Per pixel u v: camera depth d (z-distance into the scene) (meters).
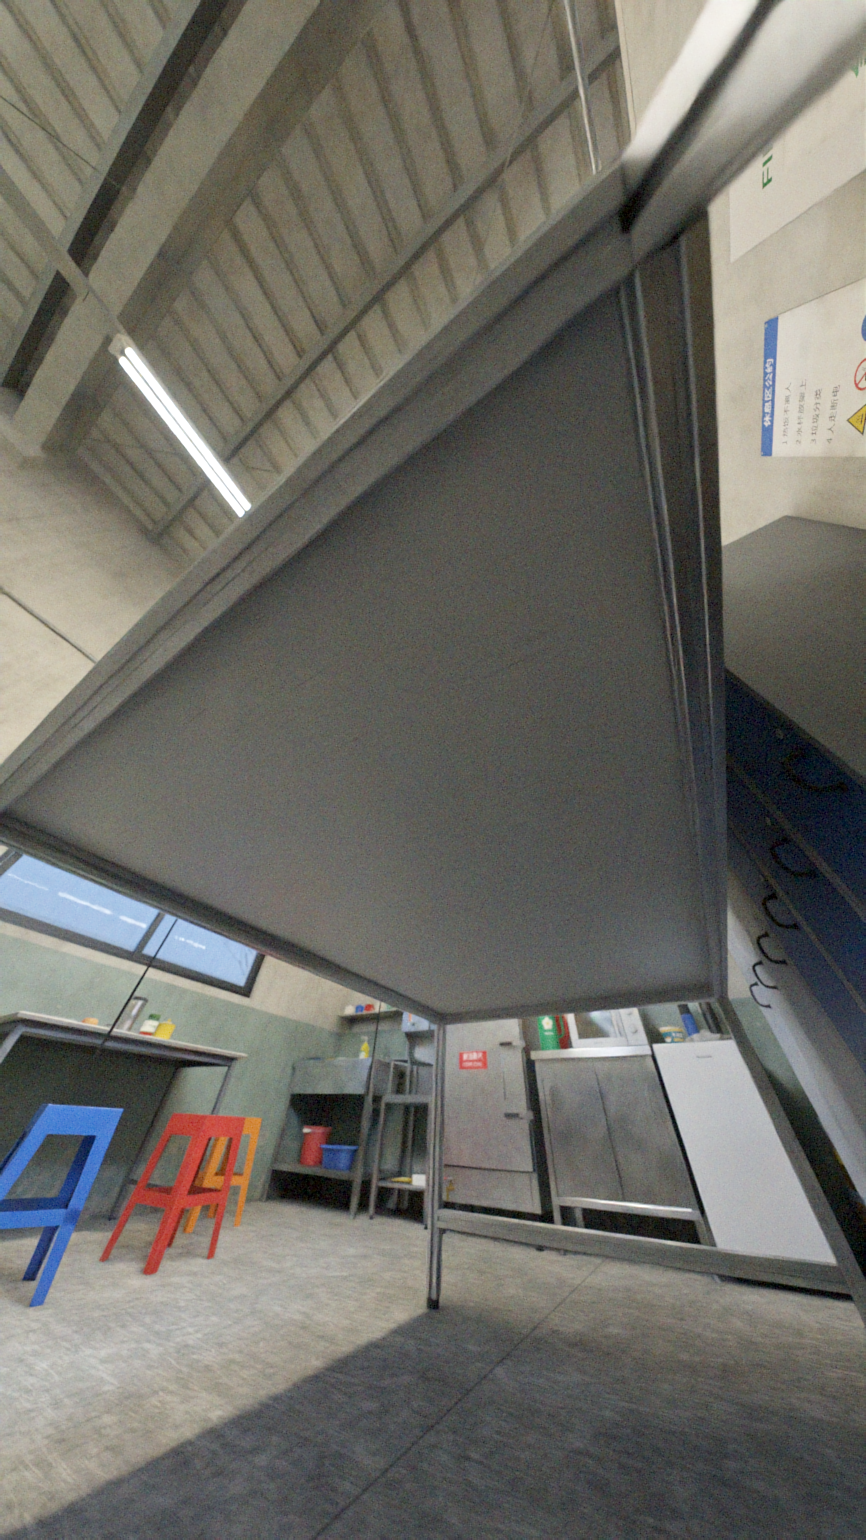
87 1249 1.452
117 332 1.503
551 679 0.446
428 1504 0.535
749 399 0.980
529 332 0.224
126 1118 2.102
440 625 0.403
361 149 2.156
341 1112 3.150
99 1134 1.261
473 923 0.979
